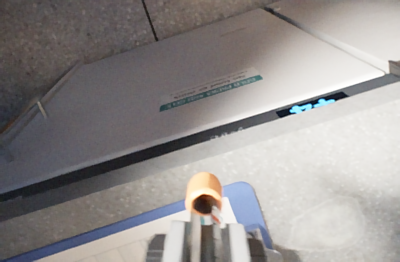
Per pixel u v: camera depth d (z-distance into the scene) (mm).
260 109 429
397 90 303
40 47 1124
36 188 418
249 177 308
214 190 171
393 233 344
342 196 323
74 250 320
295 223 331
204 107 484
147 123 495
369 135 300
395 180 320
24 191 421
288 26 737
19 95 1178
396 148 307
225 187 307
